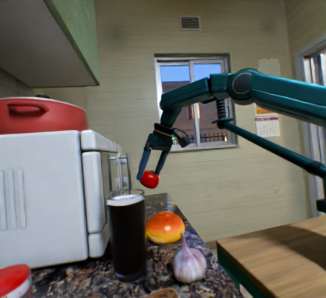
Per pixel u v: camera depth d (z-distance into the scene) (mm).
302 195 1879
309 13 1676
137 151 1656
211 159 1754
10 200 284
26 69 604
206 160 1746
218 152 1766
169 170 1691
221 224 1742
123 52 1673
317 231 367
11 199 285
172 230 352
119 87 1655
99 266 302
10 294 195
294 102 250
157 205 632
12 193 285
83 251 300
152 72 1704
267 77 269
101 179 335
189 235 385
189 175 1716
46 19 403
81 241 299
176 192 1692
